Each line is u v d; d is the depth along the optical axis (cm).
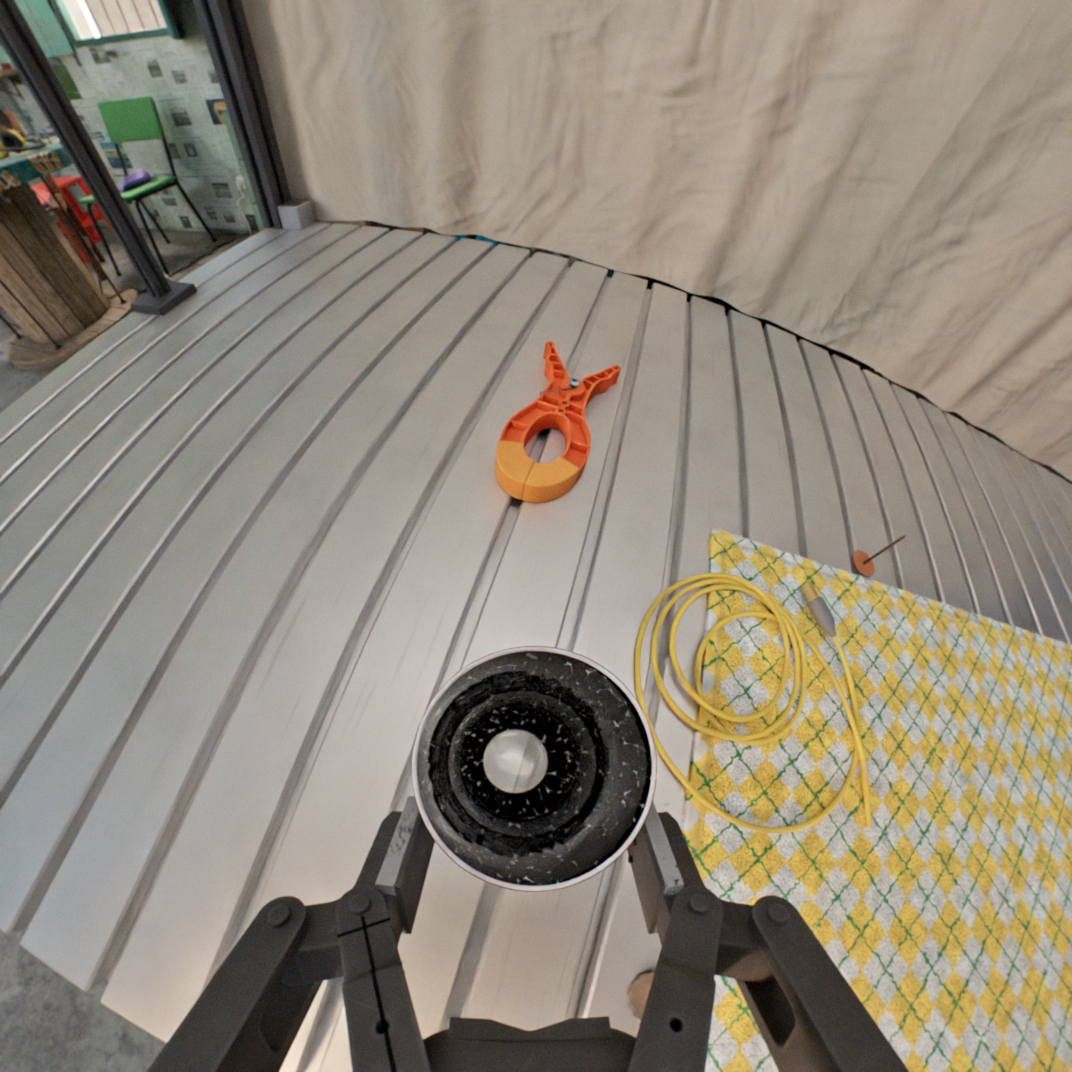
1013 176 25.1
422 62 32.4
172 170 152.2
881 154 28.5
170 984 11.2
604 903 16.9
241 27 28.6
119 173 173.2
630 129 34.1
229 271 41.0
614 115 33.5
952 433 43.8
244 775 16.7
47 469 23.4
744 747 20.3
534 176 41.3
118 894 12.5
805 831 18.0
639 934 15.3
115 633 18.7
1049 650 26.5
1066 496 43.0
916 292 38.0
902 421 42.1
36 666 16.7
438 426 29.9
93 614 18.9
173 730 16.9
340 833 16.2
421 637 22.0
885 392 45.1
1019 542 34.5
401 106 36.5
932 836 17.9
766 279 43.5
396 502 26.1
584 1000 13.8
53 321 122.3
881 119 26.2
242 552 22.8
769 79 26.7
